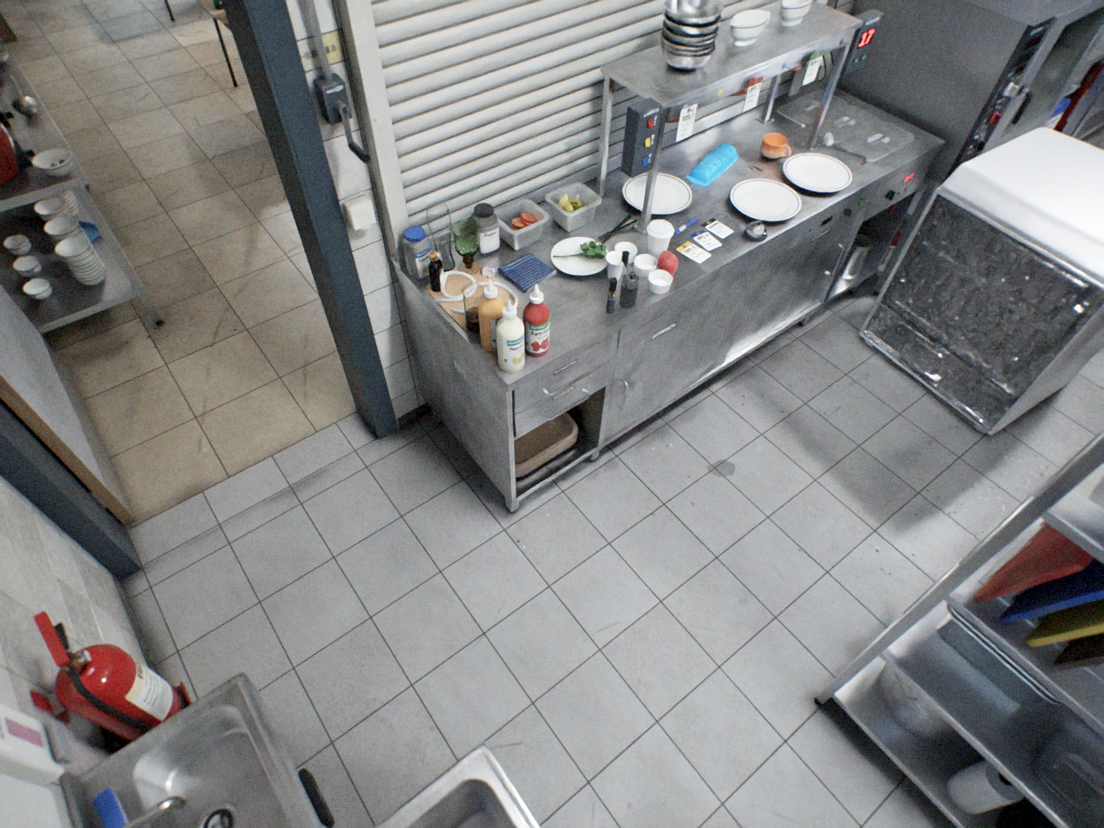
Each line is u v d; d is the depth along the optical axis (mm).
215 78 5058
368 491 2886
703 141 2958
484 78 2150
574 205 2547
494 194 2493
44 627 1453
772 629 2541
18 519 1980
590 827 2143
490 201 2496
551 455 2736
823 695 2313
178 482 2901
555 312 2287
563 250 2474
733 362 3144
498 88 2210
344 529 2773
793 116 3084
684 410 3181
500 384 2136
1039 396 3053
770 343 3458
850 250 3380
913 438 3099
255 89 1941
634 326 2346
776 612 2582
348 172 2113
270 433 3066
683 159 2869
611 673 2434
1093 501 1331
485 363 2156
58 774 1192
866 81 3176
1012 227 2609
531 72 2246
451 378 2523
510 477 2511
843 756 2280
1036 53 2749
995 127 2987
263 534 2755
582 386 2387
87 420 2984
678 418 3151
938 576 2684
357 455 2998
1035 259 2595
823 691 2301
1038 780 1752
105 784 1432
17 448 2026
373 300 2509
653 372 2691
